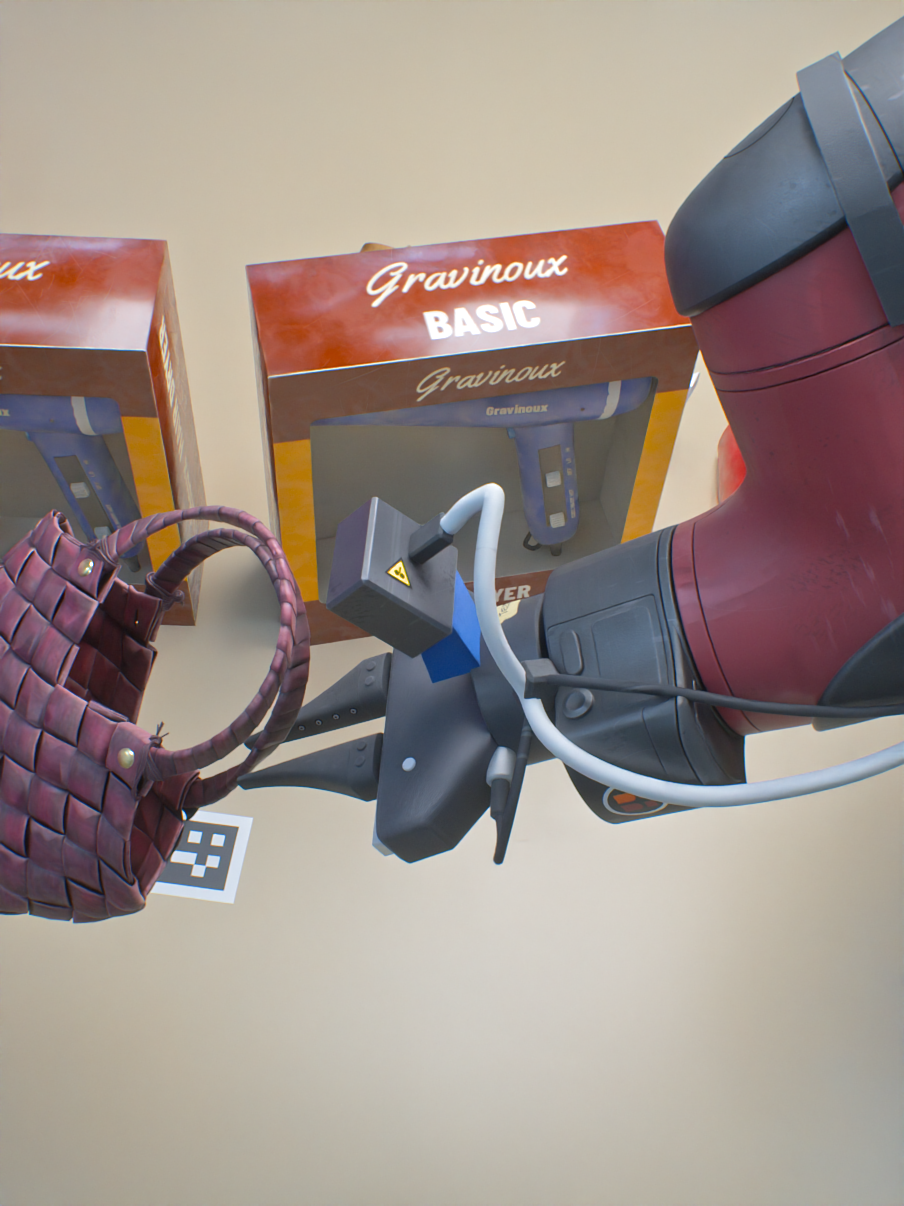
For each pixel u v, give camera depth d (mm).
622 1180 815
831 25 1532
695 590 483
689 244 436
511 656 488
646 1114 838
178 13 1489
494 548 476
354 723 598
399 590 489
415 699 560
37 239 855
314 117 1394
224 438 1139
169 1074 839
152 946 885
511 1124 831
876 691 469
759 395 442
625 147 1388
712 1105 843
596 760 479
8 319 813
